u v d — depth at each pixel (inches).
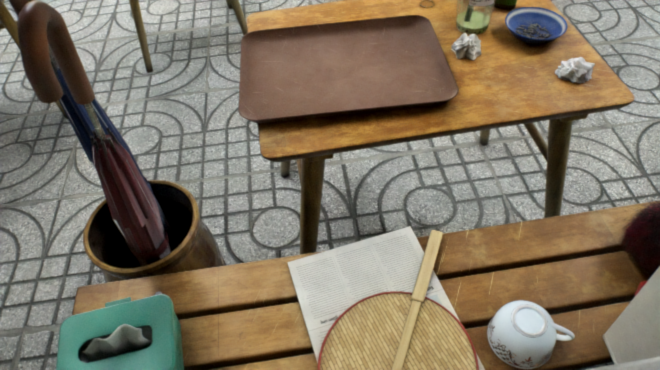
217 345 27.25
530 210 51.52
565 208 51.45
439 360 25.69
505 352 25.32
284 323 27.90
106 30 78.48
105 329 25.20
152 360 24.02
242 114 32.43
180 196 34.97
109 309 25.93
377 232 50.75
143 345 25.21
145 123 63.47
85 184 57.15
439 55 35.72
